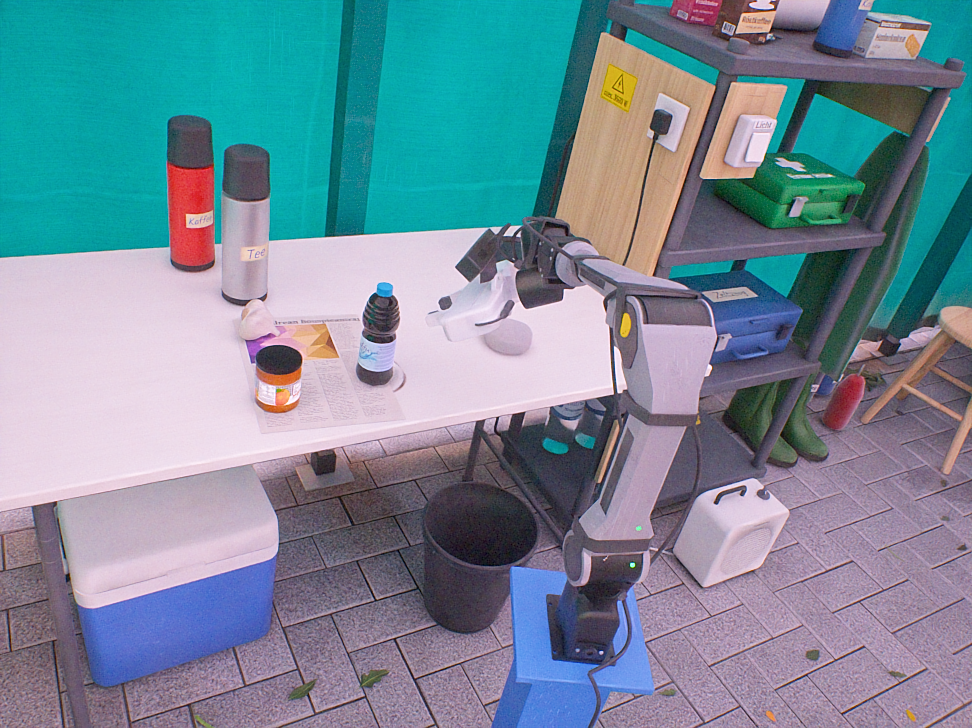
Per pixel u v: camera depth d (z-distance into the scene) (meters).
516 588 1.010
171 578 1.460
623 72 1.590
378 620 1.799
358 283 1.497
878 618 2.084
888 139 1.916
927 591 2.196
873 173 1.967
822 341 2.070
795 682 1.865
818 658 1.935
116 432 1.057
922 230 3.015
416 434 2.363
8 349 1.157
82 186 1.533
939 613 2.134
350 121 1.594
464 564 1.625
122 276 1.372
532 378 1.340
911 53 1.691
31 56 1.373
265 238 1.313
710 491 2.013
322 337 1.327
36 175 1.486
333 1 1.538
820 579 2.163
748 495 2.026
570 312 1.552
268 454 1.088
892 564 2.270
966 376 3.303
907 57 1.690
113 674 1.537
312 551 1.930
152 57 1.425
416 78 1.708
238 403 1.151
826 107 2.346
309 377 1.230
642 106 1.557
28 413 1.057
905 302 3.189
